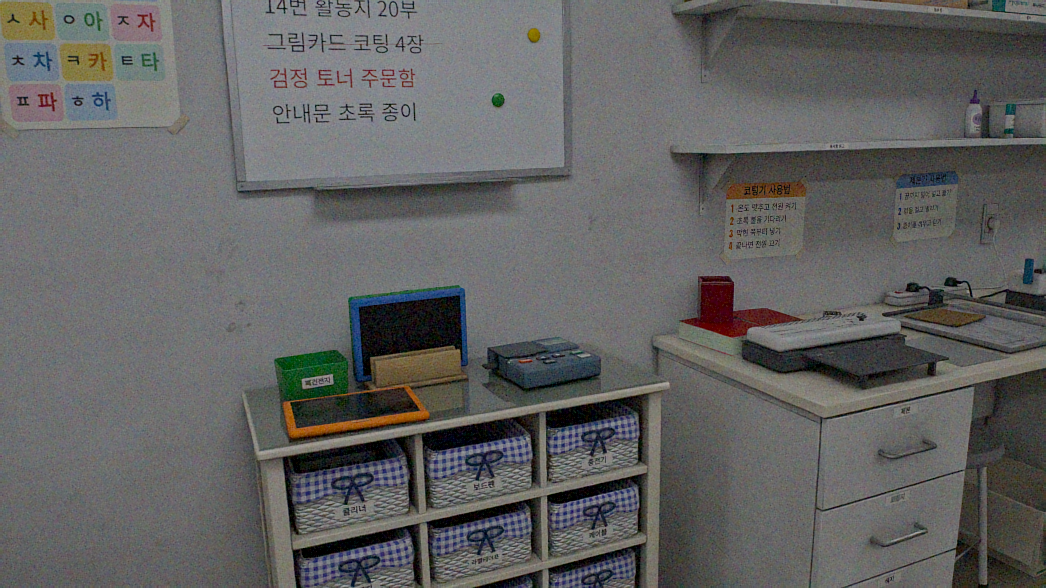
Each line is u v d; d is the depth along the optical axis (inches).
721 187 78.16
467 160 66.55
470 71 65.23
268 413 56.53
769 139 79.49
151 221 57.99
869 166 85.68
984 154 92.93
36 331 56.18
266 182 60.20
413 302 62.03
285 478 55.18
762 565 65.80
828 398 58.26
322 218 63.04
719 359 69.15
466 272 68.88
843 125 83.12
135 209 57.40
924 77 86.68
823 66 80.61
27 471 57.57
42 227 55.15
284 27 58.81
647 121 73.40
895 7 71.95
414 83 63.55
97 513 60.12
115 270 57.60
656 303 77.54
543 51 67.49
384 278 66.01
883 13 73.72
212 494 63.47
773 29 77.26
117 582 61.65
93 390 58.46
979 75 90.21
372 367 60.97
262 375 63.38
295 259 62.77
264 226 61.34
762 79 77.80
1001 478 97.20
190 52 56.96
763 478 64.58
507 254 70.14
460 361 62.77
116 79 55.29
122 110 55.81
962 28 85.12
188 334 60.51
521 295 71.43
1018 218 97.63
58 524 59.11
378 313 60.94
